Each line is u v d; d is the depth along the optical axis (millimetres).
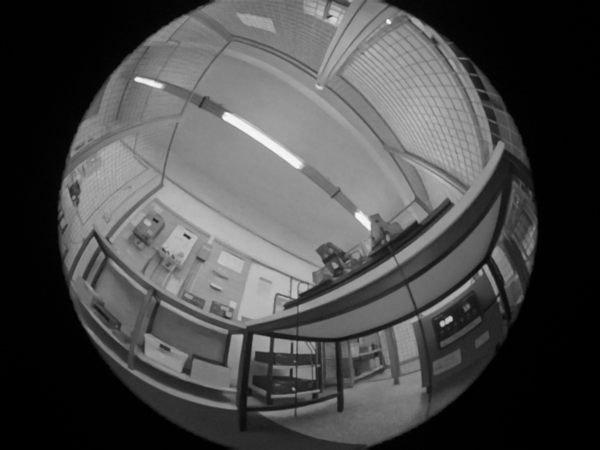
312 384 777
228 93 1608
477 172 290
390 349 942
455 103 169
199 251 1490
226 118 1339
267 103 1790
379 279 288
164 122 865
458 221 178
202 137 2053
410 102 426
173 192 1777
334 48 347
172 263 1163
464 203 167
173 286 1072
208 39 516
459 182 509
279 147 1604
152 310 774
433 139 507
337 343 868
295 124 2023
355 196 2811
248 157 2364
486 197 118
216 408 237
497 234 180
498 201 131
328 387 1105
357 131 1567
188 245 1354
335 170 2501
